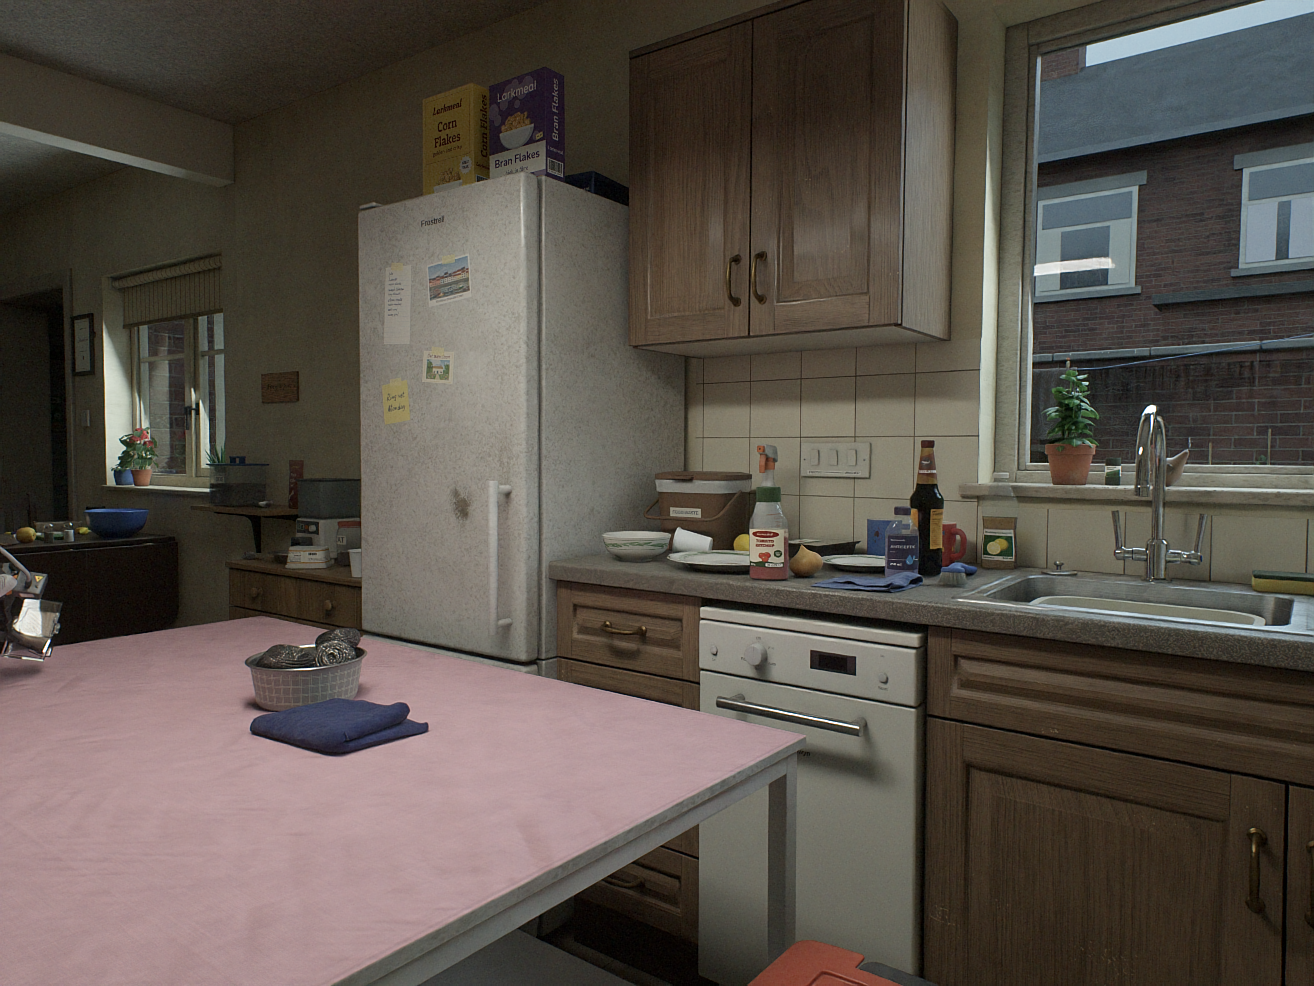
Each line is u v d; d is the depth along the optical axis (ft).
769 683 5.538
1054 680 4.633
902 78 5.872
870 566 6.017
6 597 5.405
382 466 7.451
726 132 6.677
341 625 9.271
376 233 7.402
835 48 6.146
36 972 2.505
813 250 6.285
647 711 4.978
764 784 4.317
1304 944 4.046
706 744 4.422
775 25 6.407
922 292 6.266
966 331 6.712
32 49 10.374
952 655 4.933
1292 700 4.042
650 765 4.122
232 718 4.830
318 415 11.679
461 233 6.795
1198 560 5.567
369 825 3.457
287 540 12.192
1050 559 6.389
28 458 18.348
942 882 5.003
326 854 3.211
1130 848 4.444
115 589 13.115
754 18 6.526
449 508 6.972
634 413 7.520
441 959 2.776
